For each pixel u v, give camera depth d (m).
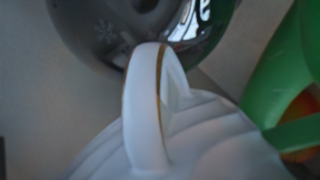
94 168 0.129
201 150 0.127
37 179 0.369
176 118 0.141
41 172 0.373
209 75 0.543
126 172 0.120
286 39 0.371
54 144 0.388
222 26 0.289
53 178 0.380
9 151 0.356
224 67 0.529
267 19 0.467
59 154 0.390
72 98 0.414
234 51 0.507
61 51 0.418
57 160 0.387
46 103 0.392
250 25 0.475
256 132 0.149
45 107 0.390
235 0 0.294
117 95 0.458
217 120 0.143
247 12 0.462
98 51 0.276
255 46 0.498
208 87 0.581
